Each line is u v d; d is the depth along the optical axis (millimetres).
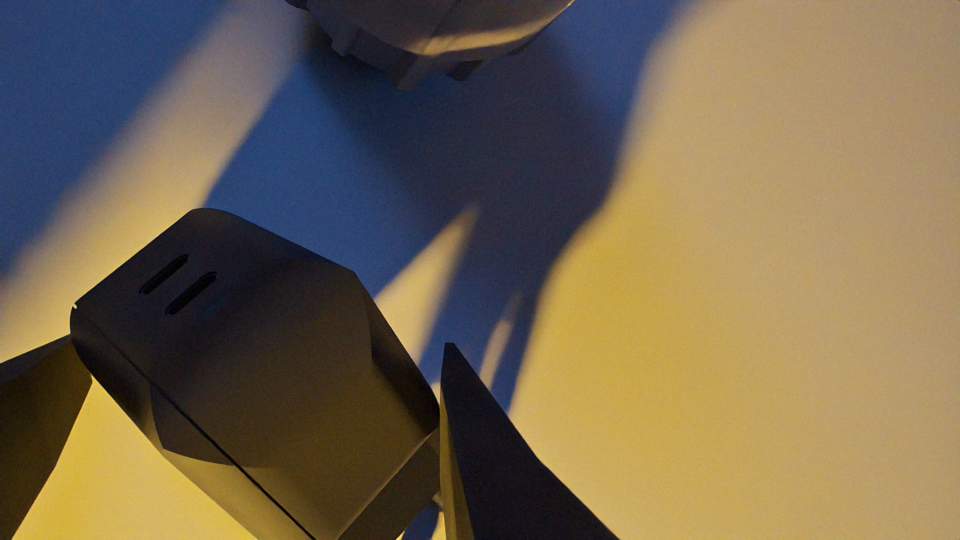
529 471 87
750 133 200
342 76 158
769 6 210
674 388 178
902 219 217
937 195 225
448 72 157
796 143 206
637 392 174
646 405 174
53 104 136
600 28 186
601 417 169
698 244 187
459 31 124
